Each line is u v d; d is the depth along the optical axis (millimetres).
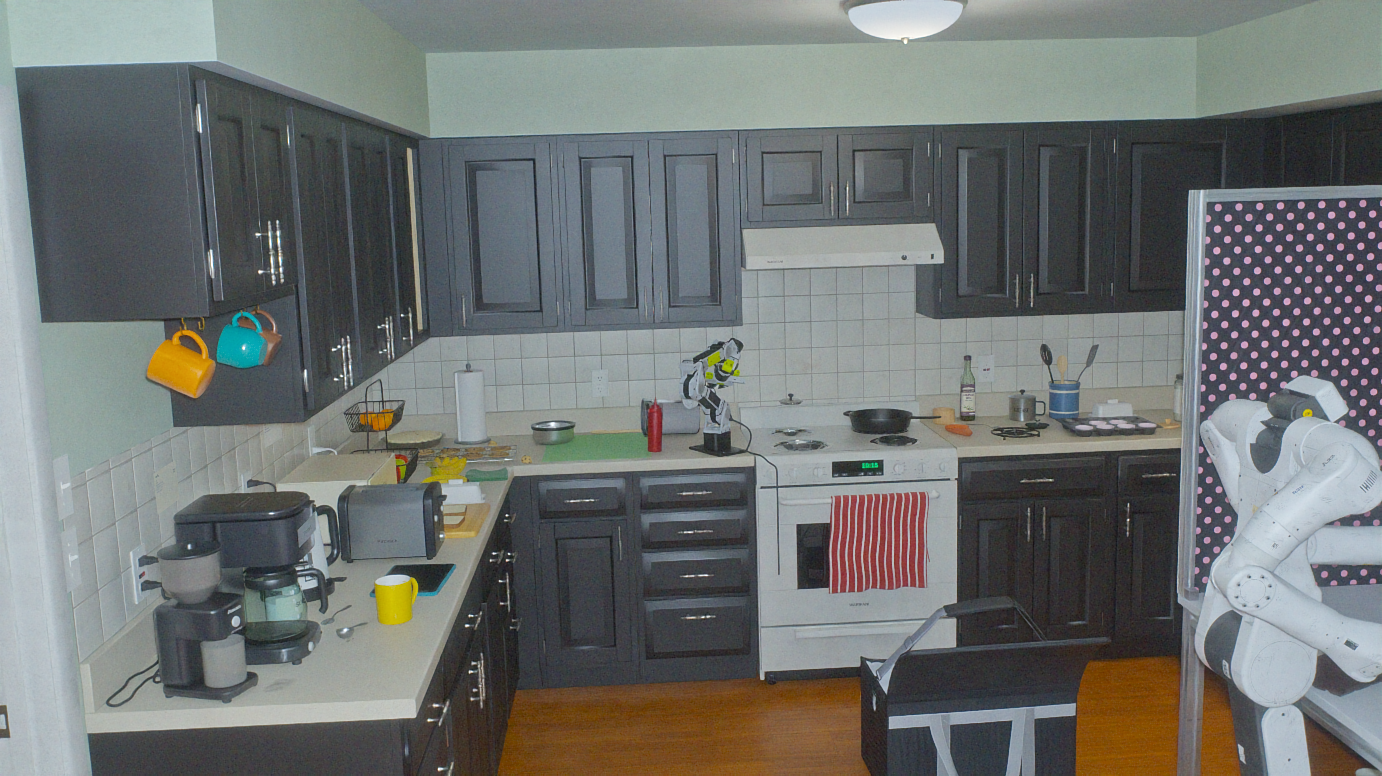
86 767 2255
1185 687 3095
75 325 2321
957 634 4652
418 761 2401
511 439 4935
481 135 4512
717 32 4151
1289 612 2159
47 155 2139
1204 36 4556
